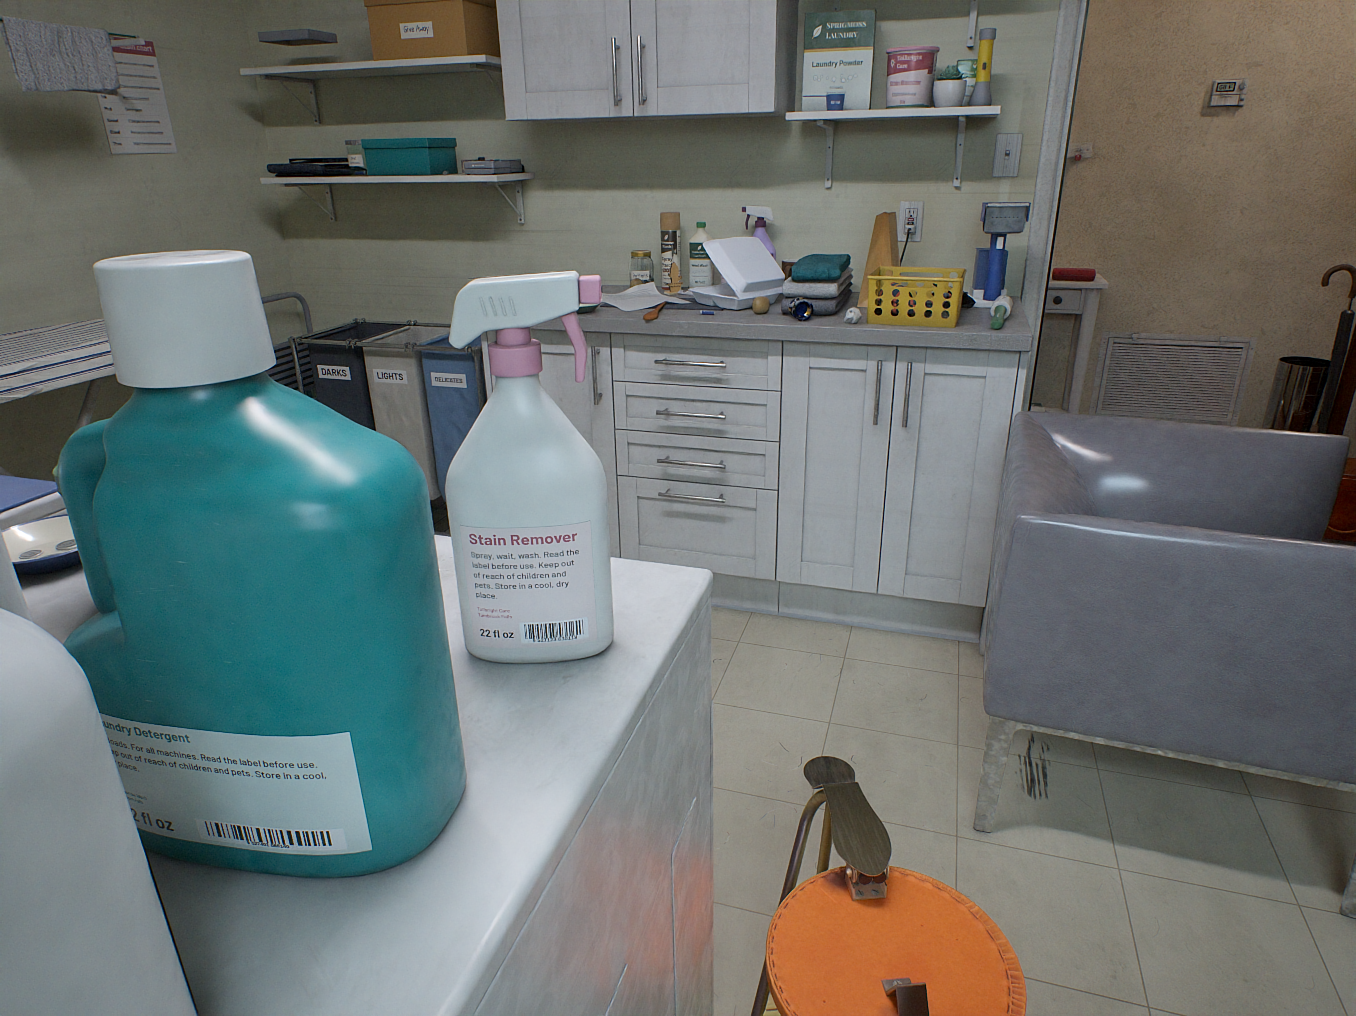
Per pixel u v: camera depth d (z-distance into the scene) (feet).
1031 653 5.173
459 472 1.845
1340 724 4.701
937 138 8.053
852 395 7.356
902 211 8.359
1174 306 12.044
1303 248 11.344
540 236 9.604
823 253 8.745
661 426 7.983
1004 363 6.862
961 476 7.326
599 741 1.738
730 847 5.741
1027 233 8.115
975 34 7.660
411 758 1.384
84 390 8.332
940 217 8.292
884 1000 3.236
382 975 1.251
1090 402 12.839
